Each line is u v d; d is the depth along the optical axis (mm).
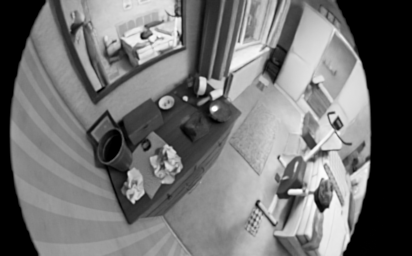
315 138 1016
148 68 618
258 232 1042
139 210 462
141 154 598
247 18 1017
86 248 133
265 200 1234
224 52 705
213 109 749
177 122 703
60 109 259
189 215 1193
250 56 1323
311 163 1046
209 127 689
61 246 65
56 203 113
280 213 1115
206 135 665
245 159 1515
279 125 1829
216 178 1406
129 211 453
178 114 733
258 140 1668
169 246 707
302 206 800
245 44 1431
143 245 421
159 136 655
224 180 1393
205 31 626
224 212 1204
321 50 929
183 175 555
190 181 891
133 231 434
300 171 896
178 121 707
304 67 1514
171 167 542
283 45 2024
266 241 964
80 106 400
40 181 82
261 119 1879
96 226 226
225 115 733
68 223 123
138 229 495
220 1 430
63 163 203
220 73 840
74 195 200
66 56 223
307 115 1167
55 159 168
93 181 355
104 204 348
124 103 630
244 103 2055
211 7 486
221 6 450
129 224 445
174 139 648
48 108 174
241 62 1189
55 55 172
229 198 1283
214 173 1437
